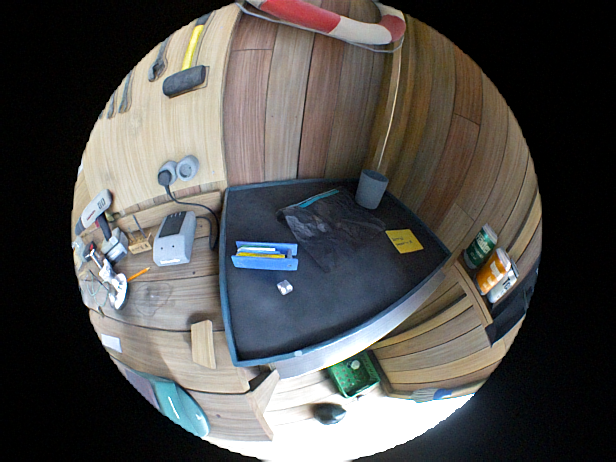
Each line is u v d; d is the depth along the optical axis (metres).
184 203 0.324
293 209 0.323
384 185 0.363
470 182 0.240
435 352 0.317
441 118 0.254
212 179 0.362
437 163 0.342
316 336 0.168
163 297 0.196
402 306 0.232
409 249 0.308
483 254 0.171
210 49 0.101
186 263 0.275
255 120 0.347
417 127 0.363
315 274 0.244
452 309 0.281
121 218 0.234
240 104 0.296
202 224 0.377
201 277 0.261
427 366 0.323
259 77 0.254
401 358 0.506
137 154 0.183
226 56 0.146
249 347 0.143
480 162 0.183
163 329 0.148
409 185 0.483
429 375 0.284
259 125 0.362
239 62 0.195
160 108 0.150
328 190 0.462
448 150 0.284
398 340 0.511
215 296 0.239
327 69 0.282
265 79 0.265
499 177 0.128
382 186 0.364
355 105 0.397
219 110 0.249
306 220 0.316
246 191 0.415
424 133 0.347
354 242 0.306
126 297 0.128
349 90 0.351
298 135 0.428
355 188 0.509
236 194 0.399
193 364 0.123
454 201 0.320
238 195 0.396
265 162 0.453
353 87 0.343
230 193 0.401
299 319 0.185
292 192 0.433
